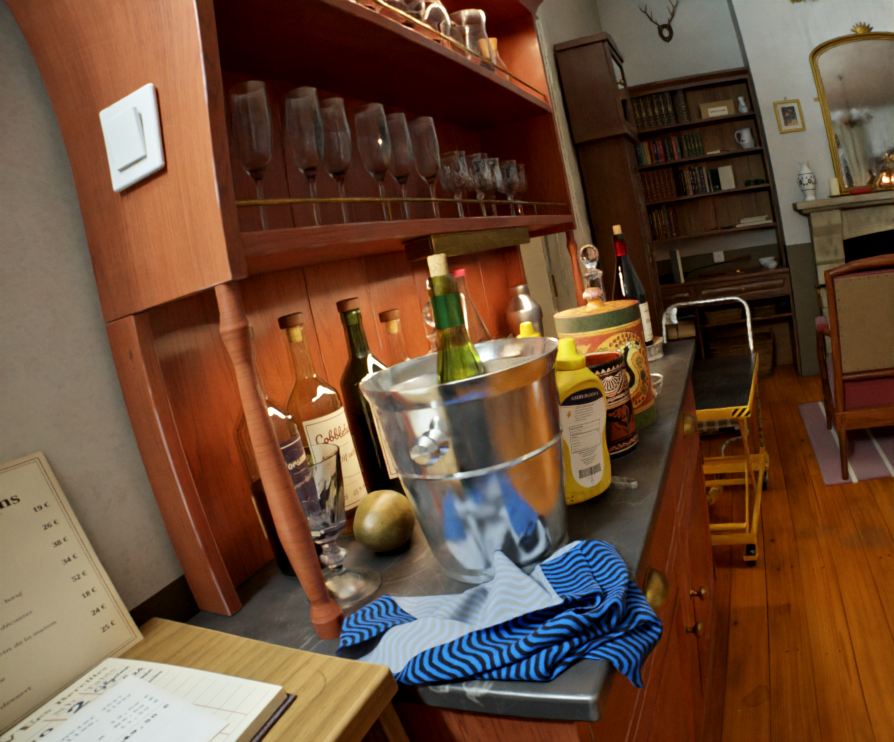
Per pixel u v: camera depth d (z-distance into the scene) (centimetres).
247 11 53.9
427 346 116.0
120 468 51.7
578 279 156.3
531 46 145.7
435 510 54.4
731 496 257.8
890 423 235.4
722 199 442.0
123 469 52.0
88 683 38.6
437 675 41.0
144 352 49.6
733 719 128.8
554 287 267.6
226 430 64.5
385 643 45.9
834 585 173.6
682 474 116.0
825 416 324.1
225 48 61.0
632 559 56.4
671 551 92.2
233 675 39.6
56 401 46.0
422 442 48.8
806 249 392.6
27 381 43.8
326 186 89.5
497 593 49.7
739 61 414.8
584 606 45.7
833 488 239.9
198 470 59.1
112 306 49.2
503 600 49.2
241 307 45.6
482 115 136.8
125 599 49.3
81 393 48.5
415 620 46.9
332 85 88.4
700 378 225.3
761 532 220.7
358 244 66.2
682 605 98.7
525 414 53.5
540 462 55.4
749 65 375.0
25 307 44.3
